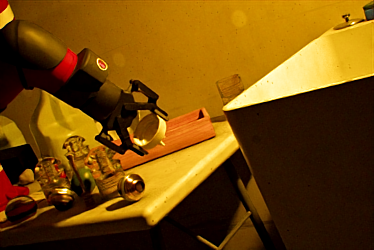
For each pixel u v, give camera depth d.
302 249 0.900
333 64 1.270
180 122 1.481
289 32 1.429
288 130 0.826
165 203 1.062
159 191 1.095
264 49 1.476
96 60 1.006
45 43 0.966
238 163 1.635
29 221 1.228
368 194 0.810
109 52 1.713
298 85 1.124
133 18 1.631
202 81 1.597
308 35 1.409
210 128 1.344
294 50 1.439
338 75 1.273
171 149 1.349
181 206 1.790
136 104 1.091
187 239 1.826
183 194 1.112
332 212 0.848
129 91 1.090
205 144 1.322
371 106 0.756
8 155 1.675
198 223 1.781
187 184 1.129
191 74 1.605
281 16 1.424
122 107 1.083
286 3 1.407
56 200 1.203
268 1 1.427
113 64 1.722
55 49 0.976
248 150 0.873
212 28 1.525
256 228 1.545
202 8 1.518
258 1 1.439
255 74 1.513
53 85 0.994
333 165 0.816
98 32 1.706
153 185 1.150
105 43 1.708
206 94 1.605
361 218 0.830
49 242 2.154
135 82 1.088
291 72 1.113
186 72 1.611
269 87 1.022
